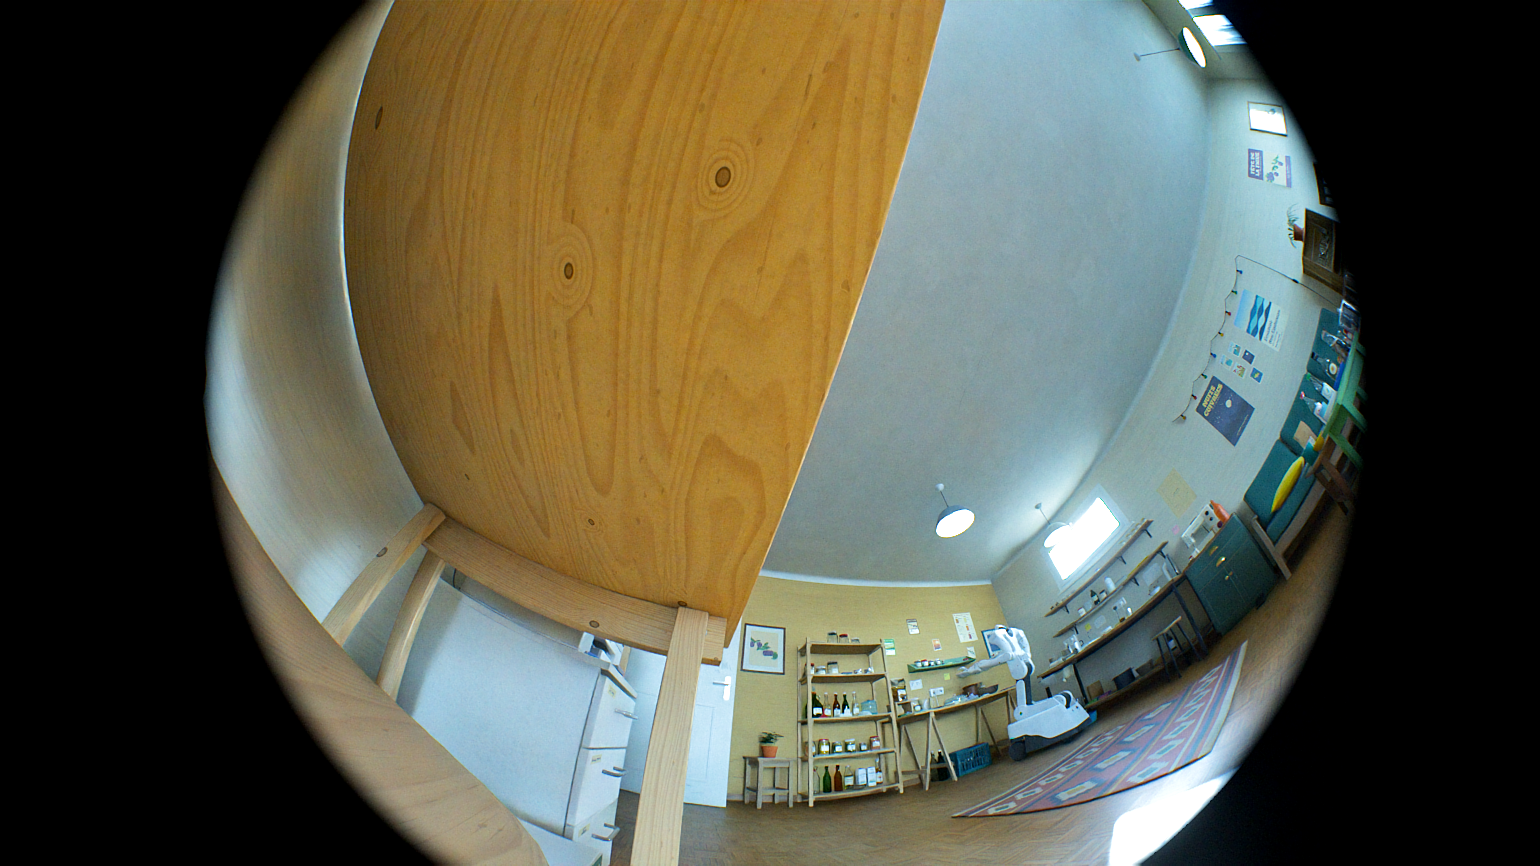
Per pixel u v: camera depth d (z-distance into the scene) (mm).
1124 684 1016
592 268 177
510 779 139
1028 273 1757
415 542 262
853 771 1590
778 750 1733
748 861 321
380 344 190
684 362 211
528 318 192
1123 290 1703
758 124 137
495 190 140
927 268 1805
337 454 168
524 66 94
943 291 1872
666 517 291
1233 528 664
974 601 3459
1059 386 2187
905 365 2140
